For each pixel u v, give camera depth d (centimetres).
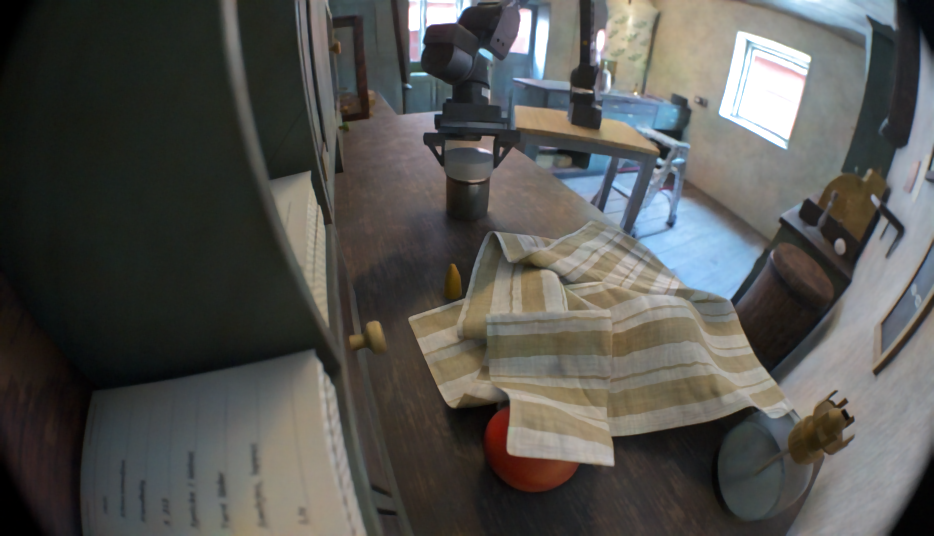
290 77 16.1
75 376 6.0
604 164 282.1
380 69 280.8
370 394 21.2
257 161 7.3
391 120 89.8
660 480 16.5
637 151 74.6
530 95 231.4
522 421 15.8
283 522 6.1
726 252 199.9
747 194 238.0
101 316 6.4
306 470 7.8
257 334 10.6
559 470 14.3
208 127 5.7
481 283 33.8
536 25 415.8
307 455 8.2
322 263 19.0
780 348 64.7
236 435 8.2
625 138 77.9
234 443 7.9
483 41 33.8
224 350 10.4
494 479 18.1
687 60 254.6
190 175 6.2
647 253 39.1
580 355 24.0
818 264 63.1
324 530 6.3
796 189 177.8
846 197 54.5
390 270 35.2
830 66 93.6
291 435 8.7
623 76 301.7
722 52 207.0
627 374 22.4
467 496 17.0
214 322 9.4
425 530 14.9
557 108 224.0
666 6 243.0
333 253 21.3
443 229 42.1
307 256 15.1
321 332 12.0
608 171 107.5
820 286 51.4
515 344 25.1
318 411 9.6
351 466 10.3
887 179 38.3
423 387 24.0
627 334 23.9
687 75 263.7
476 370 25.3
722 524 11.8
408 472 18.2
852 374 19.4
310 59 19.7
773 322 65.1
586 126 82.8
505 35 35.1
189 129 5.5
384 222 43.1
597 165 279.5
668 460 17.7
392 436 20.4
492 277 34.7
